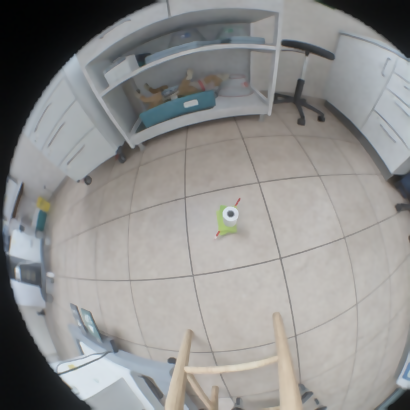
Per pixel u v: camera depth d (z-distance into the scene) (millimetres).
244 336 351
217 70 521
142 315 363
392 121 267
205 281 413
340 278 397
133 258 435
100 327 307
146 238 460
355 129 641
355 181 533
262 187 516
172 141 632
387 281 363
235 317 374
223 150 585
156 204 505
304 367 284
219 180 530
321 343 318
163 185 534
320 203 492
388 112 257
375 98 281
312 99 786
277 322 313
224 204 496
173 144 622
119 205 514
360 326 315
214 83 469
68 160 293
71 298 324
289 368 139
